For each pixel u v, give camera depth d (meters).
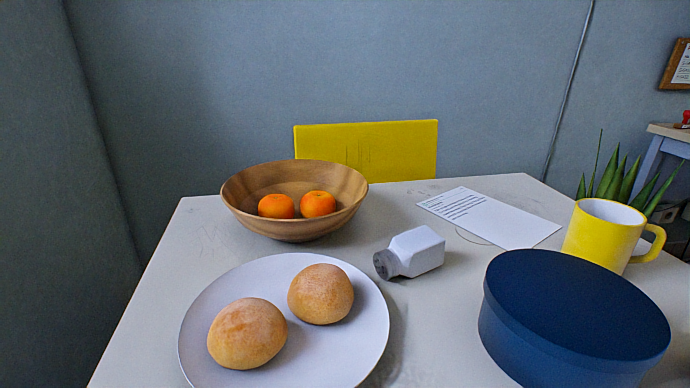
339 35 1.054
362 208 0.656
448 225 0.602
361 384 0.330
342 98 1.136
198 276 0.471
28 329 0.726
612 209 0.491
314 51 1.061
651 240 1.676
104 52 0.971
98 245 1.007
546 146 1.347
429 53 1.121
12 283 0.692
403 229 0.588
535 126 1.301
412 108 1.191
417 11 1.061
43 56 0.822
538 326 0.305
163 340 0.374
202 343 0.357
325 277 0.391
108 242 1.062
